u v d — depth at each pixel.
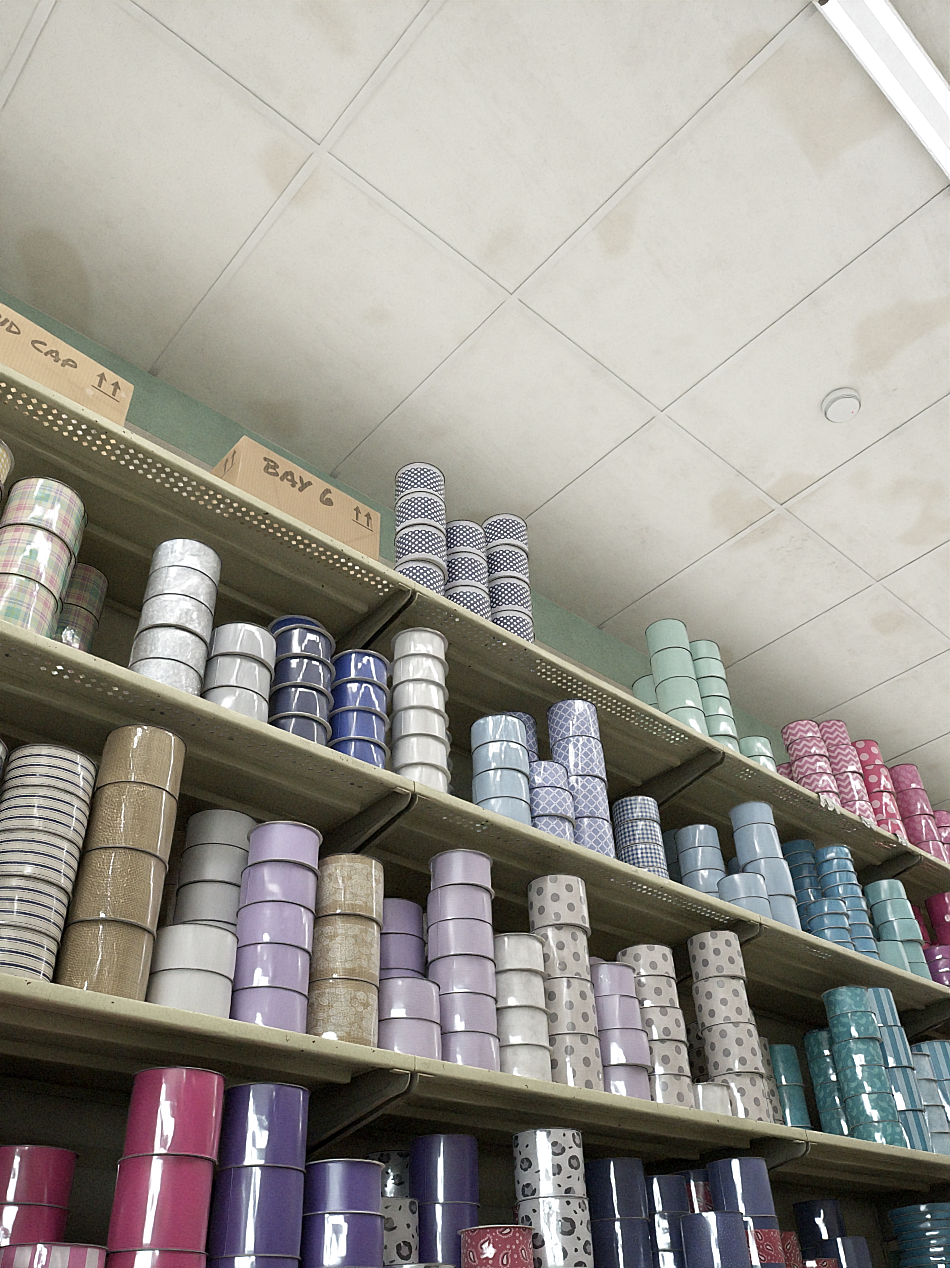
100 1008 1.240
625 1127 1.932
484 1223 2.007
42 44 2.086
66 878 1.320
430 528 2.277
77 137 2.244
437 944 1.766
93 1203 1.544
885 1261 2.845
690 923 2.408
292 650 1.840
